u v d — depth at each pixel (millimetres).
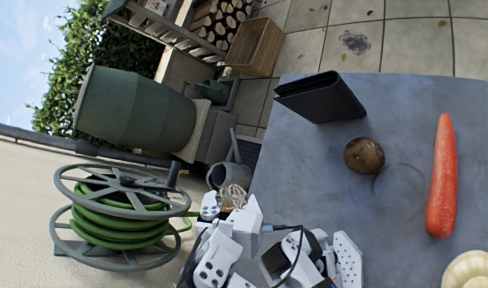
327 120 333
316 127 372
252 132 1668
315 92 244
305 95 255
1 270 243
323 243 283
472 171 184
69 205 518
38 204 549
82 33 1609
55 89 1634
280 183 402
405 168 253
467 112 199
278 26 1547
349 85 339
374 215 270
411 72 911
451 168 185
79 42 1655
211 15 1760
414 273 207
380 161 256
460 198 190
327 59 1308
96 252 465
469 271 139
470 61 678
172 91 1519
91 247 394
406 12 946
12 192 523
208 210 224
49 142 1142
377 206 270
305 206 354
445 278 170
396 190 256
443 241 193
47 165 905
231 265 156
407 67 929
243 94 1843
